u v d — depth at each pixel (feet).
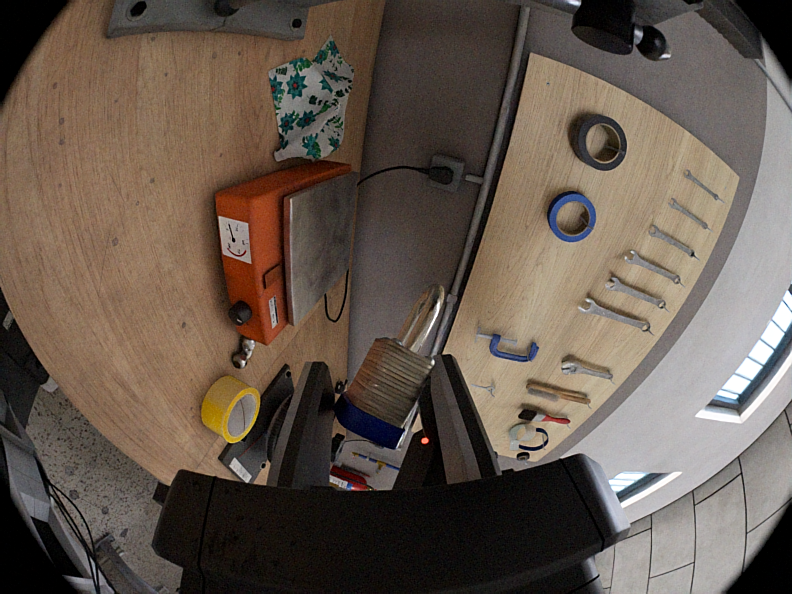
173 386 0.957
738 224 1.315
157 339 0.843
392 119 2.027
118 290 0.627
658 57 0.270
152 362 0.826
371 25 1.461
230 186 1.037
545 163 1.777
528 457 3.569
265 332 1.241
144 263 0.721
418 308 0.429
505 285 2.409
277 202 1.048
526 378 2.922
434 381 0.352
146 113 0.513
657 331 2.116
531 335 2.604
